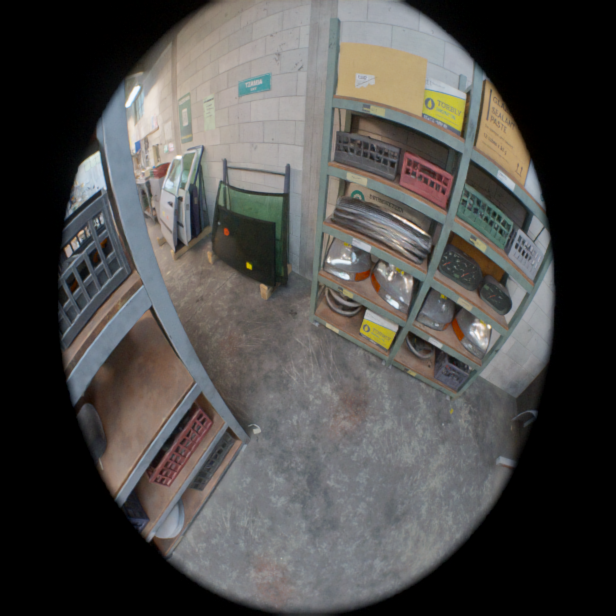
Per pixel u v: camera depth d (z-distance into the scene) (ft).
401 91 2.053
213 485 2.673
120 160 0.555
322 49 3.006
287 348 5.470
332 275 4.937
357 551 2.192
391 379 4.938
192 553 1.702
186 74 4.901
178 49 4.119
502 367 3.916
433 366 4.711
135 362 1.698
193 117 6.158
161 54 4.446
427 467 3.231
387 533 2.371
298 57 3.369
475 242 2.412
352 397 4.625
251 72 4.108
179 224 7.571
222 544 2.078
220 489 2.901
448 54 1.599
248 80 4.298
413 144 3.333
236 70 4.212
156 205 9.560
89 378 0.588
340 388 4.783
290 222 6.539
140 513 1.076
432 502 2.602
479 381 4.575
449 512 2.269
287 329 5.888
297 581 1.756
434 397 4.470
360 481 3.267
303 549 2.274
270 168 5.823
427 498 2.708
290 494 3.079
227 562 1.820
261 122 5.030
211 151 6.723
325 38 2.779
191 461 2.026
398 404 4.448
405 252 3.435
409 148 3.440
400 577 1.539
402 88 2.012
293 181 5.670
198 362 1.755
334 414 4.334
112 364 1.561
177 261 7.756
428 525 2.240
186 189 6.728
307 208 5.907
